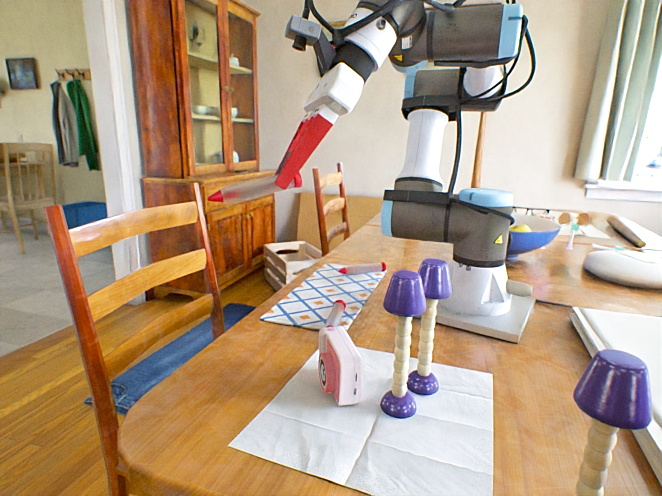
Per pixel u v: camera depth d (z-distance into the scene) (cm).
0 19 388.5
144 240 262.9
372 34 48.2
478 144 183.0
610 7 239.4
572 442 43.6
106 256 361.8
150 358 196.9
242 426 44.8
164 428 44.2
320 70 56.1
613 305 80.7
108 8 219.0
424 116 75.2
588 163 256.5
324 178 176.1
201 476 38.1
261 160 340.0
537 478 38.8
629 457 41.7
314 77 309.9
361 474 38.6
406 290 42.5
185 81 233.6
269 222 326.3
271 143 333.6
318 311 73.8
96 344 73.6
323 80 50.9
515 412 48.2
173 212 96.4
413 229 73.1
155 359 195.8
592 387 27.9
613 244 129.5
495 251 69.5
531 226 121.1
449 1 270.3
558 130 268.9
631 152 254.1
